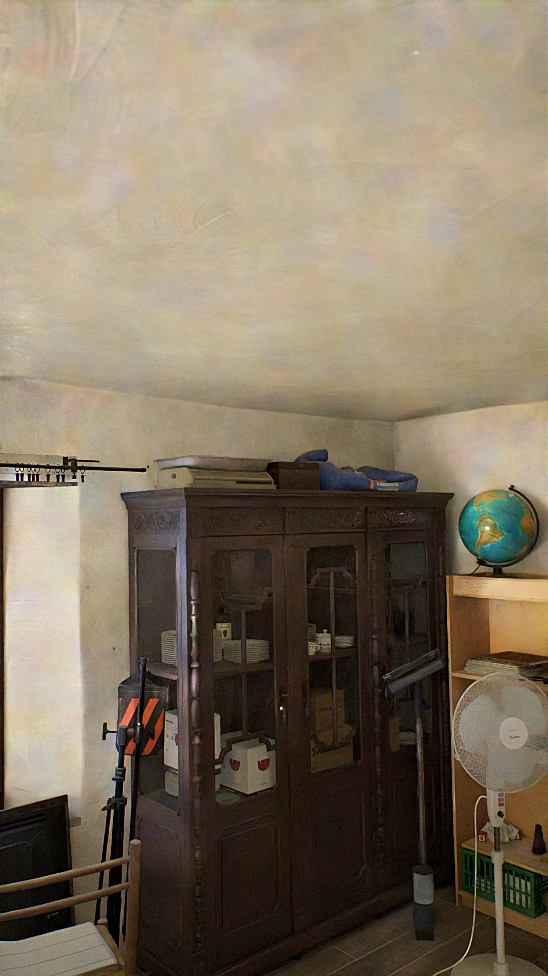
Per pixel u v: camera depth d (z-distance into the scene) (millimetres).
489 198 1496
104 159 1306
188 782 3109
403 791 3940
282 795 3428
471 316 2354
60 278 1930
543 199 1513
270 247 1729
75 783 3303
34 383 3252
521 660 3763
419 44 1026
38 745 3334
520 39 1019
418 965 3371
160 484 3361
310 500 3577
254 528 3399
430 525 4178
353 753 3924
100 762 3359
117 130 1215
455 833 3900
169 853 3209
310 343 2621
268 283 1989
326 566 4088
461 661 3991
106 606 3418
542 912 3635
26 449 3218
